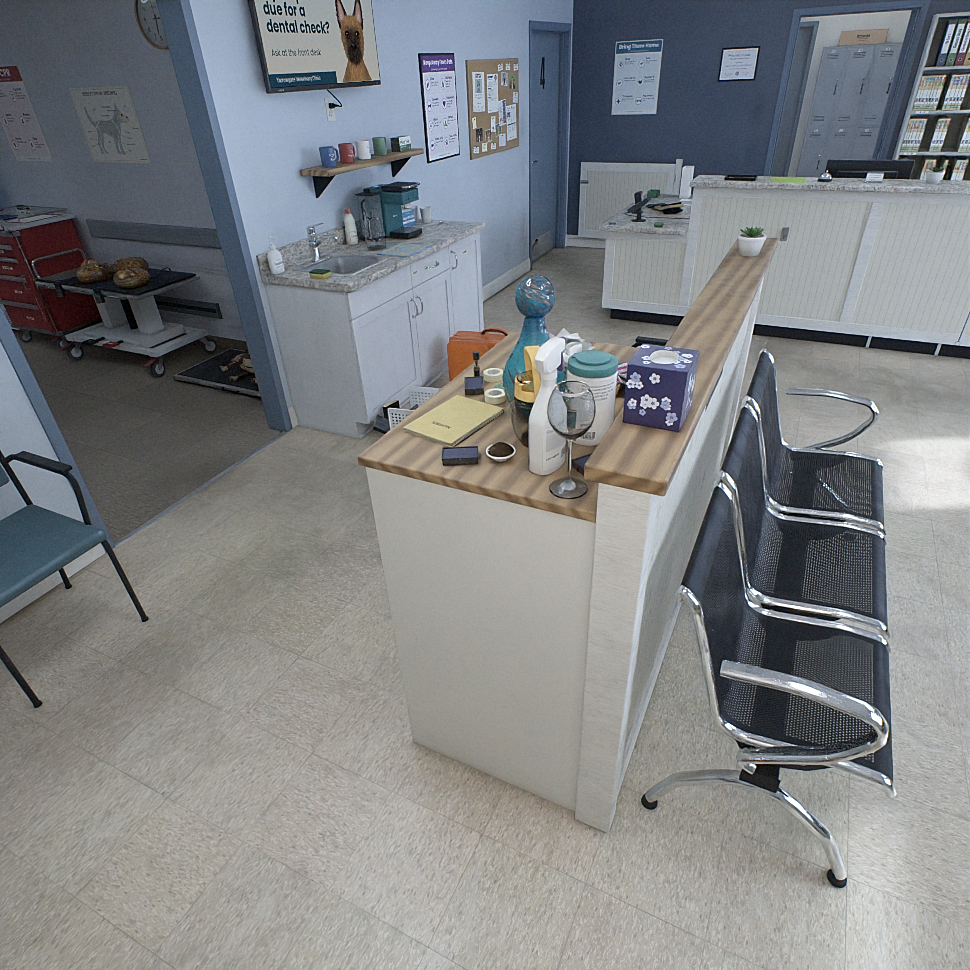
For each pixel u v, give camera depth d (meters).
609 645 1.375
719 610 1.590
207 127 2.949
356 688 2.227
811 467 2.536
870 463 2.520
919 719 2.034
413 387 3.740
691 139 6.318
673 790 1.871
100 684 2.290
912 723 2.023
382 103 3.985
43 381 4.661
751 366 4.364
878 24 7.974
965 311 4.145
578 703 1.560
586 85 6.479
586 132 6.706
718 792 1.860
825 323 4.535
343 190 3.839
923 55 5.133
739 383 2.723
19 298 5.061
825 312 4.509
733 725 1.577
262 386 3.723
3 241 4.761
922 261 4.108
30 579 2.093
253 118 3.147
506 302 5.757
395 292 3.588
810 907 1.602
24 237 4.701
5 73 4.557
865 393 3.954
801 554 2.102
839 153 8.476
